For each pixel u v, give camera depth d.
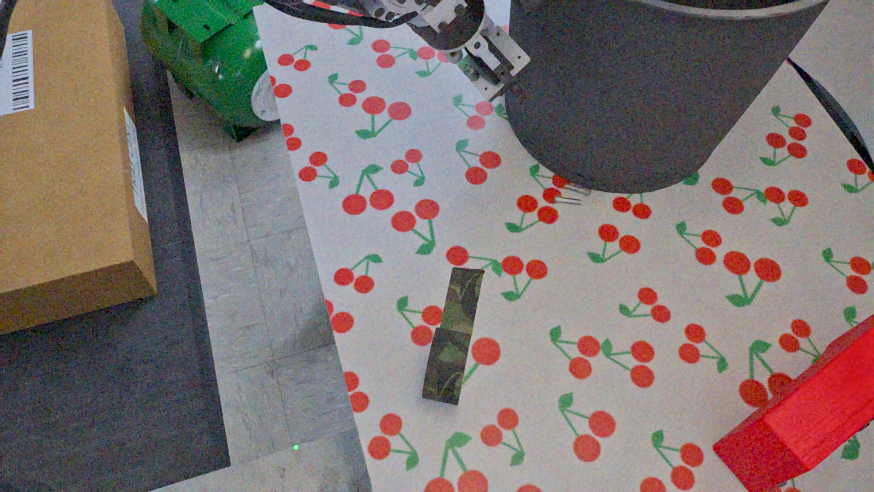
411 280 0.668
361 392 0.612
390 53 0.816
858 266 0.685
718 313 0.656
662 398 0.614
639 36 0.519
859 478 0.582
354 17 0.456
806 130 0.770
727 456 0.575
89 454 1.330
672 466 0.585
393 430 0.596
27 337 1.447
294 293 1.509
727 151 0.753
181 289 1.509
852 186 0.733
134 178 1.566
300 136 0.752
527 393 0.614
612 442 0.594
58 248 1.356
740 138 0.763
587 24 0.537
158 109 1.759
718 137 0.663
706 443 0.595
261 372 1.419
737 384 0.622
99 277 1.363
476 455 0.586
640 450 0.591
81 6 1.693
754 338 0.644
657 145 0.636
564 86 0.612
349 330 0.641
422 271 0.673
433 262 0.678
